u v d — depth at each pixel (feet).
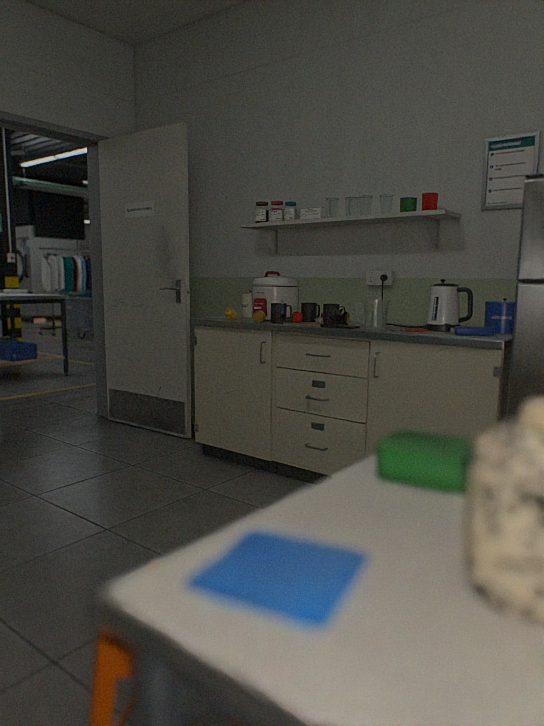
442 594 1.929
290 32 10.633
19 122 11.390
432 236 9.155
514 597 1.788
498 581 1.818
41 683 4.802
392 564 2.132
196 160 12.543
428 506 2.693
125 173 12.413
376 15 9.535
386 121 9.650
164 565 2.105
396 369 8.197
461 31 8.708
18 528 7.797
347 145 10.168
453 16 8.755
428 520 2.533
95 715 3.216
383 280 9.802
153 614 1.794
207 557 2.170
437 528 2.451
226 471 10.254
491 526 1.821
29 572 6.629
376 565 2.124
